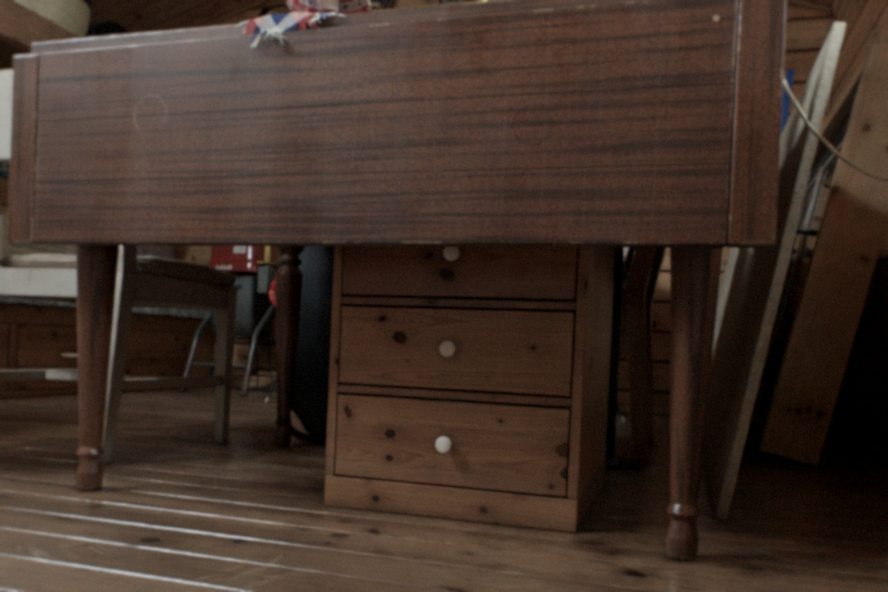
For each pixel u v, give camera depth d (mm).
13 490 1257
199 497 1264
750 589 886
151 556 914
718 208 901
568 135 951
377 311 1213
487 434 1162
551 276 1132
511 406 1151
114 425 1556
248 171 1083
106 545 953
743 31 892
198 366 4046
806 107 1346
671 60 915
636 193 928
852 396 2632
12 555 895
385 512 1211
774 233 883
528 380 1143
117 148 1147
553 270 1131
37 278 1636
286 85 1065
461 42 991
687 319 983
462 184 992
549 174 959
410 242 1013
